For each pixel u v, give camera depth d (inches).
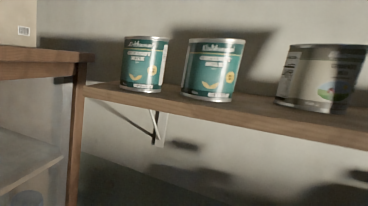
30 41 18.19
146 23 19.80
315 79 11.31
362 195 14.85
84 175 25.81
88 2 22.37
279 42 15.62
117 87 14.51
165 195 21.23
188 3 17.96
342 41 14.25
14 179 17.23
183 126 19.48
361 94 14.20
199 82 12.20
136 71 13.24
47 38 25.65
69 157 21.68
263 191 17.32
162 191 21.32
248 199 17.89
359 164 14.69
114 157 23.43
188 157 19.66
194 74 12.37
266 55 16.04
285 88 12.36
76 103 20.45
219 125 18.09
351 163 14.85
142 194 22.42
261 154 17.02
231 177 18.23
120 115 22.37
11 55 12.63
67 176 22.16
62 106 19.43
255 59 16.37
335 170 15.24
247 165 17.57
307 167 15.88
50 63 16.66
